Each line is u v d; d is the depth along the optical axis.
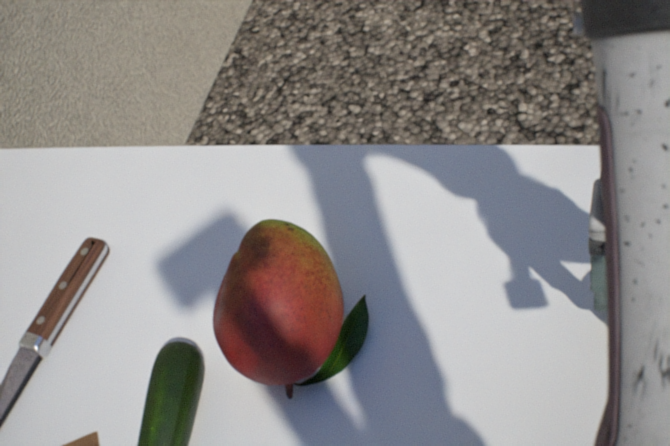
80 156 1.059
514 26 2.204
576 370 0.703
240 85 2.374
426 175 0.878
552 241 0.787
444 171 0.874
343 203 0.887
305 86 2.293
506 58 2.141
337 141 2.135
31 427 0.829
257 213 0.914
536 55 2.118
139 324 0.869
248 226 0.906
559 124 1.963
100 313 0.893
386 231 0.850
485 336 0.748
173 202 0.961
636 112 0.224
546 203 0.814
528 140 1.961
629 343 0.237
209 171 0.974
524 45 2.151
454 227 0.829
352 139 2.124
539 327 0.738
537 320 0.743
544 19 2.188
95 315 0.894
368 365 0.765
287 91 2.301
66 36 1.845
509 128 2.000
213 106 2.354
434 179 0.872
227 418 0.773
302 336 0.713
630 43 0.221
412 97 2.152
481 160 0.869
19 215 1.027
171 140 2.234
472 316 0.764
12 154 1.106
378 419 0.730
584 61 2.059
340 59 2.318
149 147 1.030
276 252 0.728
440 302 0.783
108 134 1.995
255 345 0.707
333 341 0.742
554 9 2.201
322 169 0.925
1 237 1.013
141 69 2.104
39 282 0.948
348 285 0.824
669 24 0.213
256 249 0.732
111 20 1.987
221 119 2.311
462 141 2.017
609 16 0.222
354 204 0.882
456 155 0.882
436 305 0.782
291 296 0.713
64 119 1.851
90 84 1.928
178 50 2.250
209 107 2.356
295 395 0.768
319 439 0.735
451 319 0.769
